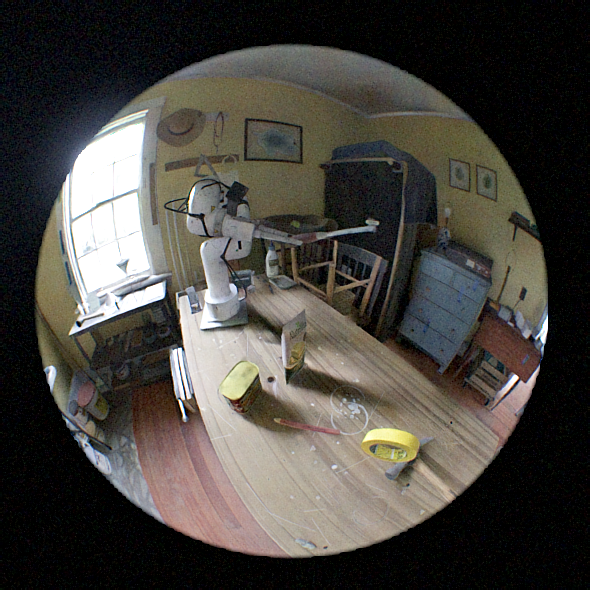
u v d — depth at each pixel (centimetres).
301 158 127.5
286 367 40.8
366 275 141.6
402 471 20.7
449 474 14.4
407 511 11.0
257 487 21.2
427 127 82.0
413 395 37.4
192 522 29.5
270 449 29.2
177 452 72.6
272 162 119.9
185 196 100.3
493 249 83.6
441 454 20.4
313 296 81.5
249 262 153.5
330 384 43.9
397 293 130.3
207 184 37.3
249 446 29.4
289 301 78.0
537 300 42.1
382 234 116.3
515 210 45.8
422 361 138.5
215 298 62.4
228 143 94.6
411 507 11.6
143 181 74.2
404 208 88.0
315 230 116.5
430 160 104.1
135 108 31.9
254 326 64.1
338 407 37.9
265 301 78.0
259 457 27.4
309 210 159.9
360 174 110.5
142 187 76.7
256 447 29.4
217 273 58.2
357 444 29.1
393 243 111.2
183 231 107.9
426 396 36.1
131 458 53.0
